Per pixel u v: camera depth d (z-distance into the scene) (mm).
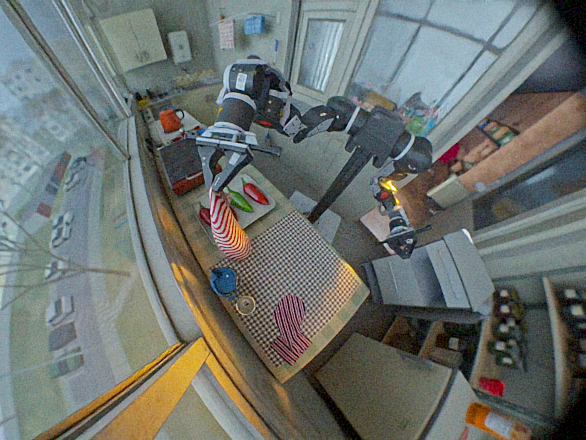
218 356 195
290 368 295
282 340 334
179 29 1026
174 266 294
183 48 1174
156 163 704
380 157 336
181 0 749
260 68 152
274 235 495
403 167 313
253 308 345
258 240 486
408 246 257
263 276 428
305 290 404
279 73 157
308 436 148
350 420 325
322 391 714
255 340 337
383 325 928
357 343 769
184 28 1042
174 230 437
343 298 385
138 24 690
